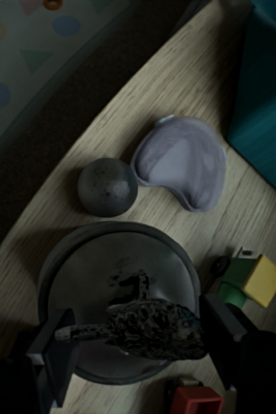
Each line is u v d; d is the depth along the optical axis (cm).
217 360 8.6
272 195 26.8
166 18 94.0
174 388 20.0
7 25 70.5
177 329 8.7
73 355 9.7
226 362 7.6
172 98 23.0
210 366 23.3
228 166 24.9
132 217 21.2
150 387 21.0
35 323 18.1
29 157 74.3
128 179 17.1
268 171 25.1
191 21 24.5
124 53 86.7
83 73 81.1
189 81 23.8
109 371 12.4
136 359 12.6
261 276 18.6
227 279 20.6
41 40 75.0
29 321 17.9
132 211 21.2
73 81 79.8
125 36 87.1
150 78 22.3
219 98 25.0
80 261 12.2
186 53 23.9
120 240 13.0
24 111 73.2
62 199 19.3
